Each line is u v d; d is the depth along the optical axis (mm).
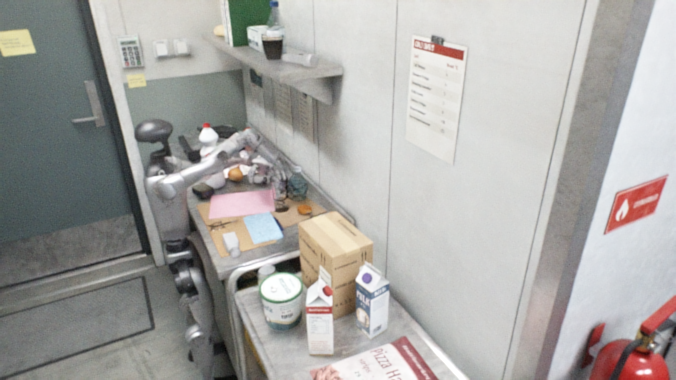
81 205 2834
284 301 1274
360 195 1652
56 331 2467
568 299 965
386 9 1246
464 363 1290
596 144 777
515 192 970
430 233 1297
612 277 1030
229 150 1618
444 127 1130
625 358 962
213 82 2696
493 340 1149
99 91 2625
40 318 2561
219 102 2762
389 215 1490
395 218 1459
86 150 2719
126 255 3113
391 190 1442
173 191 1582
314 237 1360
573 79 791
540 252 946
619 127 793
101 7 2267
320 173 1957
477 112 1019
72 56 2493
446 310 1312
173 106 2643
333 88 1655
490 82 964
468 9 974
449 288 1273
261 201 1981
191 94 2664
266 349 1279
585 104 778
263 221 1799
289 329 1339
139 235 3061
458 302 1249
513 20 876
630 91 765
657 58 763
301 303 1349
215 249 1651
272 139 2481
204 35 2347
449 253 1236
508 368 1122
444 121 1125
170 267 1826
